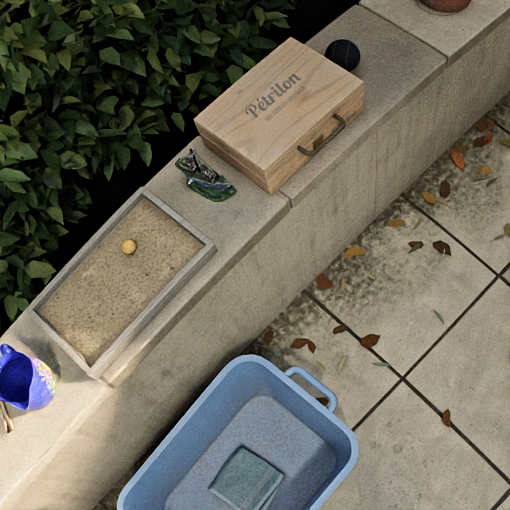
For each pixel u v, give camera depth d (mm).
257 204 1153
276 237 1302
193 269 1139
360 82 1038
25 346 1215
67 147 1207
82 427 1301
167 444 1486
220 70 1538
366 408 1628
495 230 1604
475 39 1121
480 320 1592
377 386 1628
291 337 1682
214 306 1342
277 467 1647
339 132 1065
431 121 1401
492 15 1101
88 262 1190
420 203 1649
